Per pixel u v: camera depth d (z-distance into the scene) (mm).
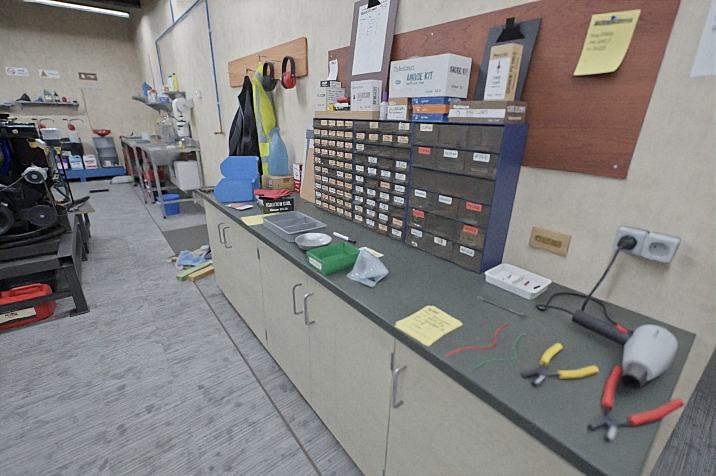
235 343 2008
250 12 2420
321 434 1443
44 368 1770
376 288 1027
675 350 702
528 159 1073
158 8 4584
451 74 1101
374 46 1472
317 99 1715
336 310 1125
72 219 2803
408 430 937
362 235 1485
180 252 3283
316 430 1461
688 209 805
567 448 540
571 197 1004
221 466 1301
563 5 912
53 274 2703
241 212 1789
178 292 2559
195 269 2845
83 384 1673
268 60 2316
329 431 1458
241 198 2001
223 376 1750
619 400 631
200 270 2829
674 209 825
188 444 1384
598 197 949
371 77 1505
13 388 1637
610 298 978
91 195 5443
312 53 1912
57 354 1875
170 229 3938
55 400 1576
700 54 736
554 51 952
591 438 554
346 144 1579
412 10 1314
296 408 1569
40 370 1755
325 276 1096
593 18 865
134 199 5254
